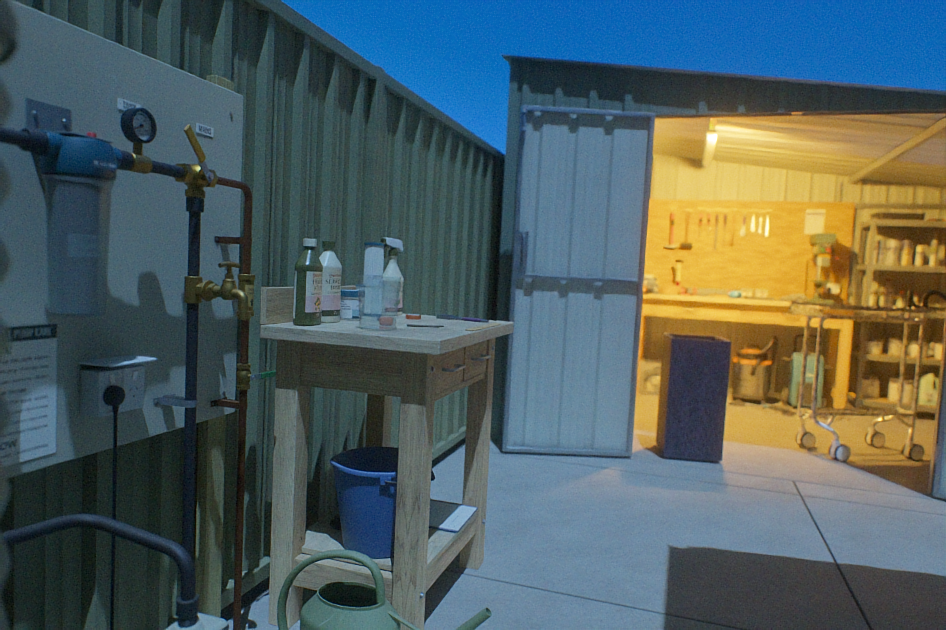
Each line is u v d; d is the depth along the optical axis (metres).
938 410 3.387
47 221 1.235
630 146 3.700
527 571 2.315
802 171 5.915
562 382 3.786
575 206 3.713
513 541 2.565
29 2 1.238
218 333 1.712
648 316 6.388
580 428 3.804
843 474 3.699
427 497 1.776
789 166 5.806
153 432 1.523
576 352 3.772
